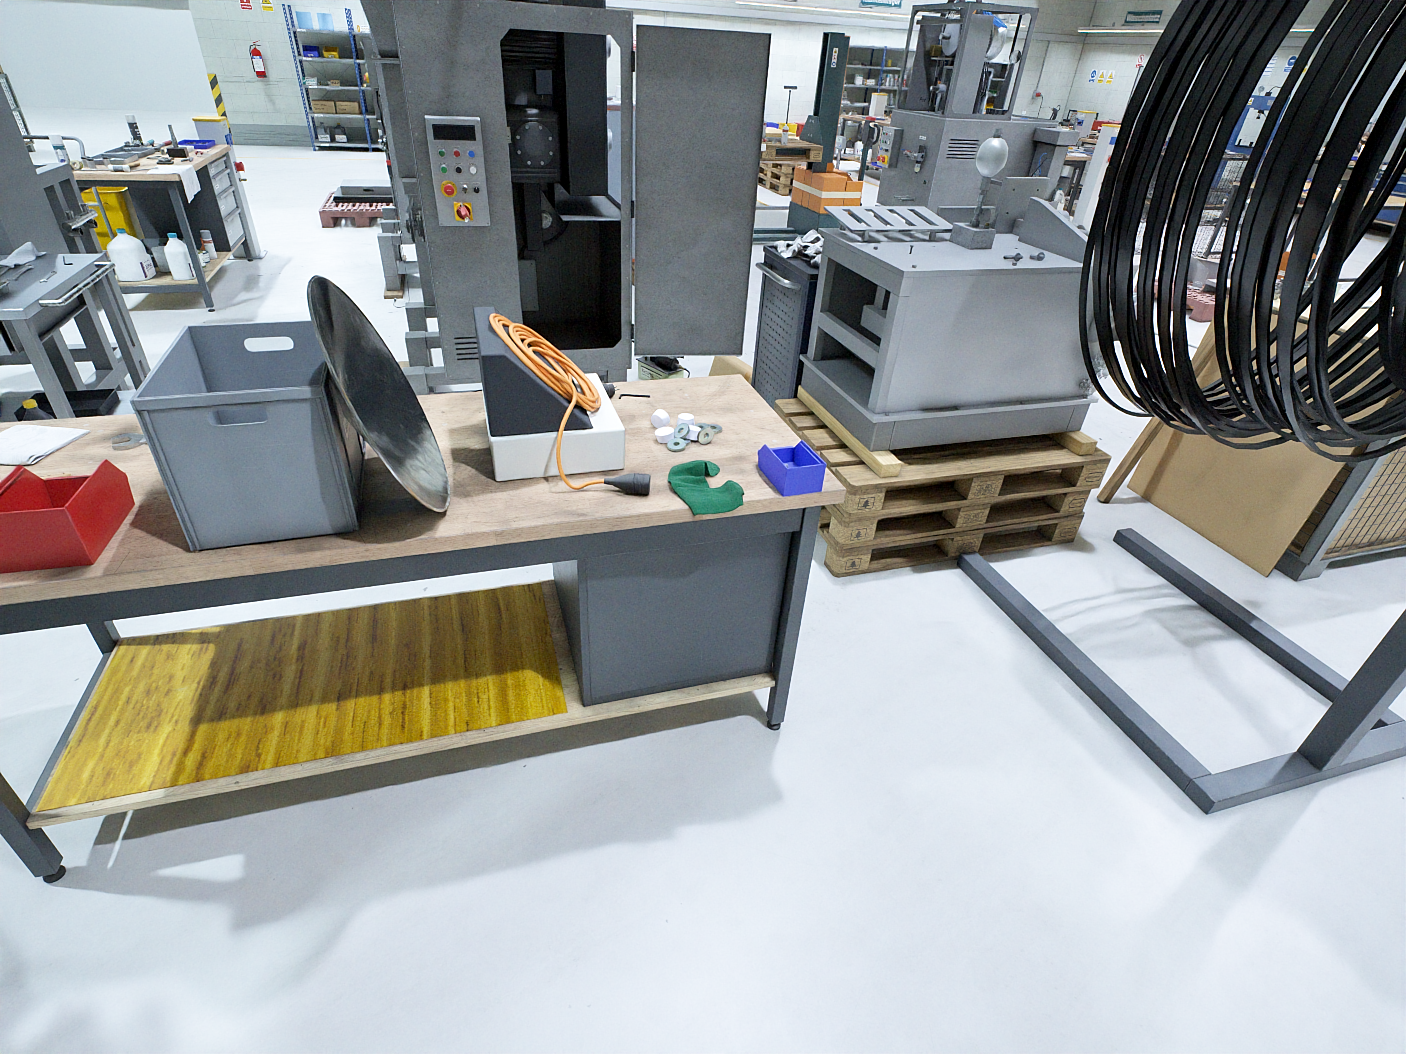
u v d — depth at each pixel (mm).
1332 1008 1650
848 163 14625
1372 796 2153
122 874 1762
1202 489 3321
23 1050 1454
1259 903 1853
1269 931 1793
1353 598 2989
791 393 3381
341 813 1930
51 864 1710
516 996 1583
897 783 2103
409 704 1981
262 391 1278
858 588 2870
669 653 1991
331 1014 1536
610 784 2050
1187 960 1723
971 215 3012
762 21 13553
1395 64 1359
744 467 1807
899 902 1805
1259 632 2679
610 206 3361
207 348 1560
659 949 1681
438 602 2342
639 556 1778
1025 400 2900
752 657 2099
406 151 3461
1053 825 2013
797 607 1972
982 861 1911
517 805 1978
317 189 9311
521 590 2416
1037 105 15983
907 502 2837
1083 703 2410
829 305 3072
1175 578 2982
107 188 5799
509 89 3360
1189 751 2261
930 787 2098
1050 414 2951
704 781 2074
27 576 1318
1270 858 1962
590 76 2928
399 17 2539
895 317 2515
